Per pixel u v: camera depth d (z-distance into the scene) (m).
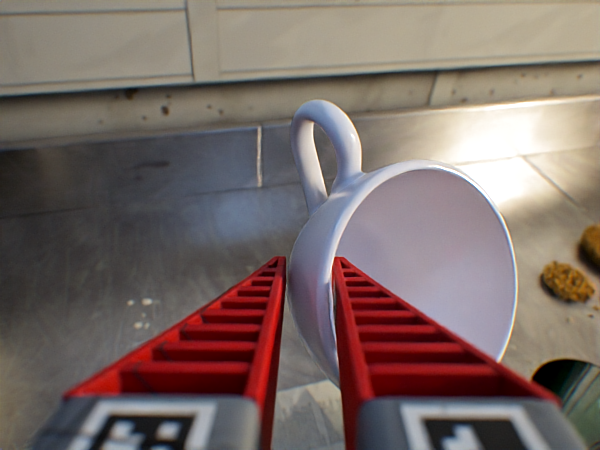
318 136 0.620
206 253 0.547
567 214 0.646
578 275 0.548
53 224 0.569
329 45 0.508
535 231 0.614
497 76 0.657
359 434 0.069
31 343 0.441
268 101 0.584
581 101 0.711
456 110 0.656
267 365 0.086
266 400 0.084
